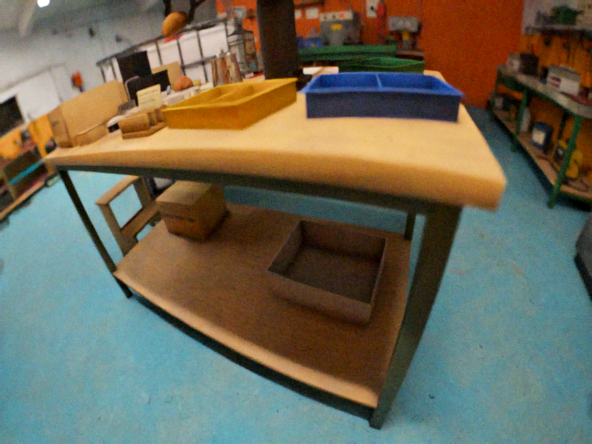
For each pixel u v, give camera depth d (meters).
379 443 0.700
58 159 0.680
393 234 1.164
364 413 0.783
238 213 1.448
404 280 0.957
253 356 0.798
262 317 0.912
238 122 0.365
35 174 3.593
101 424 0.756
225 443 0.743
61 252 1.755
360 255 1.072
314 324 0.868
